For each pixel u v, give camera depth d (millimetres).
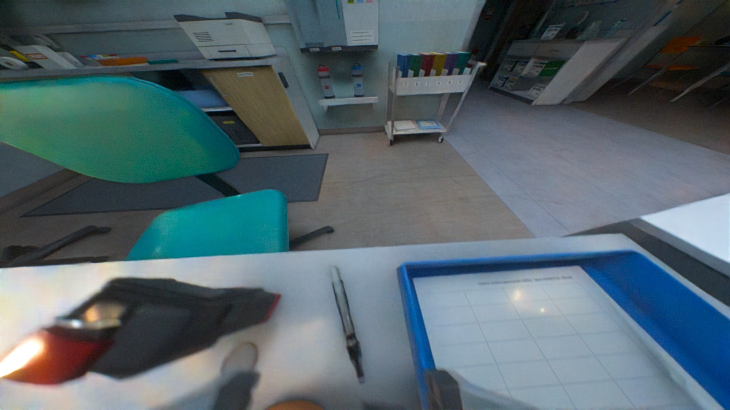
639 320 155
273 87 1205
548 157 1530
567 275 184
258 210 558
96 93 315
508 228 987
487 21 3571
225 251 449
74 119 333
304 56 1360
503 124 2124
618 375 130
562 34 2491
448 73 1257
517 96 2873
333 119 1890
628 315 157
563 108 2485
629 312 160
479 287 179
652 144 1635
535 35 2876
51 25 1135
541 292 173
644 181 1246
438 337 150
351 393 132
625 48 1974
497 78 3293
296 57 1363
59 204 1282
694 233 196
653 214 218
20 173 1319
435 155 1626
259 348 153
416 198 1199
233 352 152
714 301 167
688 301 135
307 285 192
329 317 169
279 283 195
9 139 331
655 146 1605
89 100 319
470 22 1229
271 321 168
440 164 1508
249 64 1061
